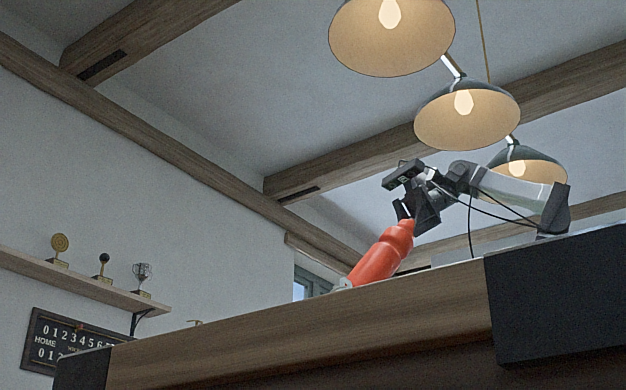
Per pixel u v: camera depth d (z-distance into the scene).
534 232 2.848
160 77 3.468
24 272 2.683
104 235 3.135
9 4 2.993
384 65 1.829
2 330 2.569
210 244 3.747
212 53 3.293
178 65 3.379
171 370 0.983
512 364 0.682
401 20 1.791
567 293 0.667
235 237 3.954
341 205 4.758
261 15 3.054
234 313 3.752
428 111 2.089
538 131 3.887
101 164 3.245
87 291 2.877
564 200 1.403
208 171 3.816
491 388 0.710
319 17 3.061
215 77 3.462
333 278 4.918
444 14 1.666
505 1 2.962
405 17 1.782
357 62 1.809
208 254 3.709
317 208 4.805
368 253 1.333
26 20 3.090
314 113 3.740
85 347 2.847
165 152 3.558
